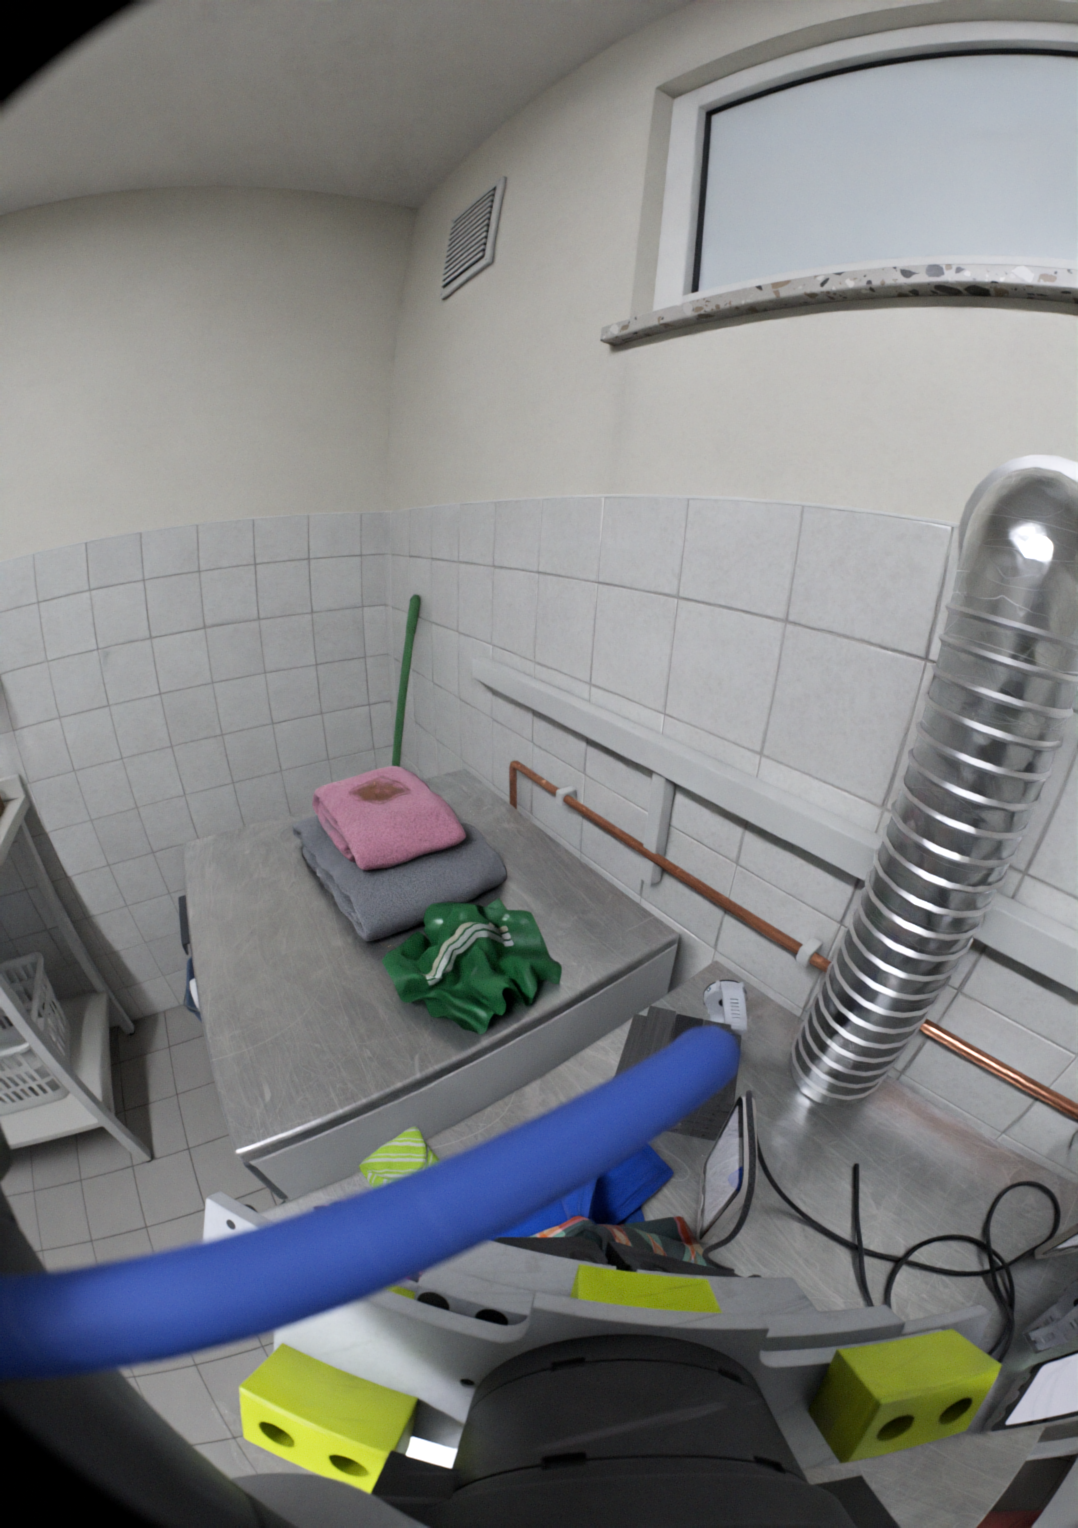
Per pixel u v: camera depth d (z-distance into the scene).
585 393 0.648
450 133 0.590
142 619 0.950
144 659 0.986
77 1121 0.640
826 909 0.552
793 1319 0.069
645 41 0.305
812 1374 0.051
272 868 0.676
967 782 0.287
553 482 0.746
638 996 0.653
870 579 0.436
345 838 0.604
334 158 0.586
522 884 0.726
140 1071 1.012
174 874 1.199
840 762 0.505
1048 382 0.265
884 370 0.365
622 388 0.598
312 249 0.806
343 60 0.264
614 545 0.672
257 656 1.209
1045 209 0.207
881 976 0.358
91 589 0.825
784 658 0.527
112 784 1.004
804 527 0.471
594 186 0.507
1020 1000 0.390
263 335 0.860
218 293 0.718
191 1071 1.089
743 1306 0.076
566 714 0.778
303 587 1.232
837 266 0.378
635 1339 0.055
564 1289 0.077
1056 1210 0.266
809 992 0.592
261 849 0.713
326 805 0.663
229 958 0.506
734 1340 0.056
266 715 1.282
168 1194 0.721
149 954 1.179
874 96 0.236
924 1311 0.218
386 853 0.607
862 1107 0.421
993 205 0.243
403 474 1.176
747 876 0.631
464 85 0.428
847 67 0.219
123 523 0.831
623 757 0.758
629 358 0.574
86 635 0.851
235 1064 0.384
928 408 0.350
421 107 0.476
